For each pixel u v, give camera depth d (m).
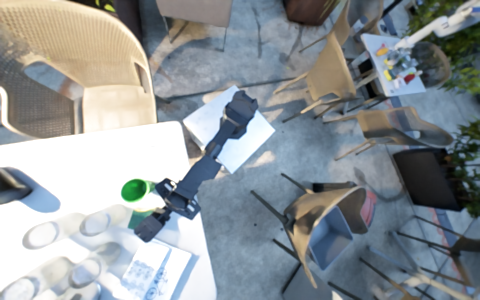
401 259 1.702
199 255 0.503
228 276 1.142
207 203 1.219
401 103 2.496
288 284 1.262
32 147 0.440
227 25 1.320
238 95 0.403
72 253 0.413
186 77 1.425
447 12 3.306
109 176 0.479
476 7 0.787
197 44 1.550
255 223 1.298
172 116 1.298
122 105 0.801
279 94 1.729
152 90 0.665
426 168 1.800
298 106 1.775
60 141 0.463
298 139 1.658
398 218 1.841
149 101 0.846
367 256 1.571
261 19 1.937
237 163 0.802
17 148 0.429
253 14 1.913
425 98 2.797
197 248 0.506
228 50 1.654
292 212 0.871
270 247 1.289
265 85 1.697
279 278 1.251
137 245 0.460
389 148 2.114
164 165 0.535
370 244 1.619
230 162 0.792
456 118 2.998
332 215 0.954
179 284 0.469
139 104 0.844
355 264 1.504
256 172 1.413
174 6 1.118
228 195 1.285
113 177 0.482
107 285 0.419
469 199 1.625
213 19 1.249
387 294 1.477
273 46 1.886
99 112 0.760
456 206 1.636
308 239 0.599
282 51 1.915
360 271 1.503
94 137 0.491
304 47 1.912
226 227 1.220
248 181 1.369
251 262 1.215
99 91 0.781
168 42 1.454
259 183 1.396
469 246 1.365
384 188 1.891
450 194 1.660
